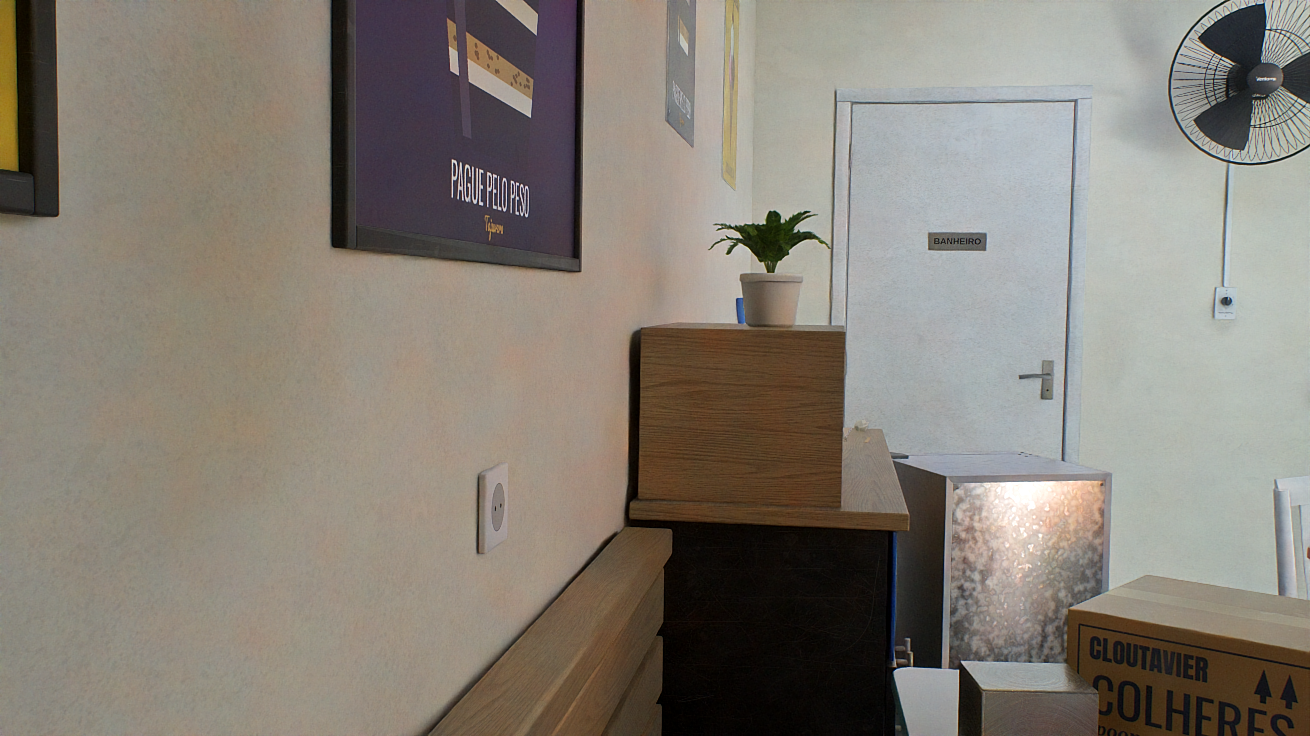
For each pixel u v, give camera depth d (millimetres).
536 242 1482
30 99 552
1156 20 4722
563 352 1660
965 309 4883
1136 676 1449
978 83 4831
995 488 3251
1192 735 1411
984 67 4825
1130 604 1522
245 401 776
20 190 544
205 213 723
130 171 647
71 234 599
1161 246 4760
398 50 1013
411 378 1074
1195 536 4795
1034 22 4789
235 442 765
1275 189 4689
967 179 4857
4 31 544
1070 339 4817
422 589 1117
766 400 2137
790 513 2109
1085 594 3333
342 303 922
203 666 734
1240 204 4710
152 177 667
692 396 2157
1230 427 4756
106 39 624
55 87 566
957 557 3236
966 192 4860
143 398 664
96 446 623
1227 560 4782
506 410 1383
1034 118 4808
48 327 584
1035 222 4827
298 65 840
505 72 1331
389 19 992
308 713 882
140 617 667
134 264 652
